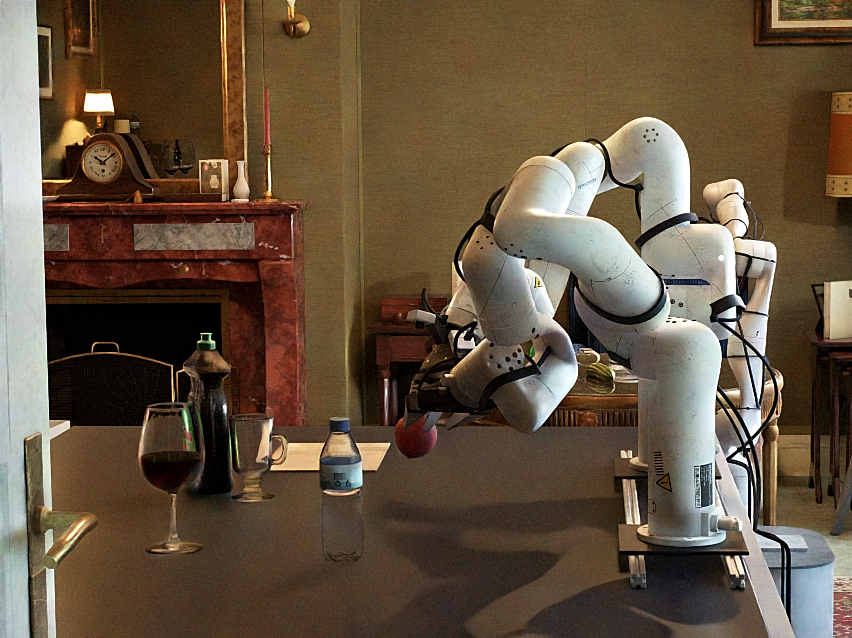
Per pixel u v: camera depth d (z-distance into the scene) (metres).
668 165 3.327
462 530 2.974
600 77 7.377
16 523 1.644
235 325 7.149
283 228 6.918
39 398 1.711
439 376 3.241
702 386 2.716
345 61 7.175
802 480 7.329
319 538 2.929
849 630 5.145
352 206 7.348
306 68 7.090
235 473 3.486
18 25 1.654
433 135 7.465
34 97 1.699
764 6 7.259
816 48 7.282
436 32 7.426
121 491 3.328
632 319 2.678
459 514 3.096
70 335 7.638
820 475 6.939
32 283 1.692
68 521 1.682
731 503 3.172
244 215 6.928
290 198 7.143
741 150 7.348
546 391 2.893
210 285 7.145
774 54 7.300
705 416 2.727
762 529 5.007
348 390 7.231
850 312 6.927
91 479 3.445
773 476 5.176
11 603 1.637
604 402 4.842
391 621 2.435
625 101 7.376
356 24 7.455
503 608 2.493
